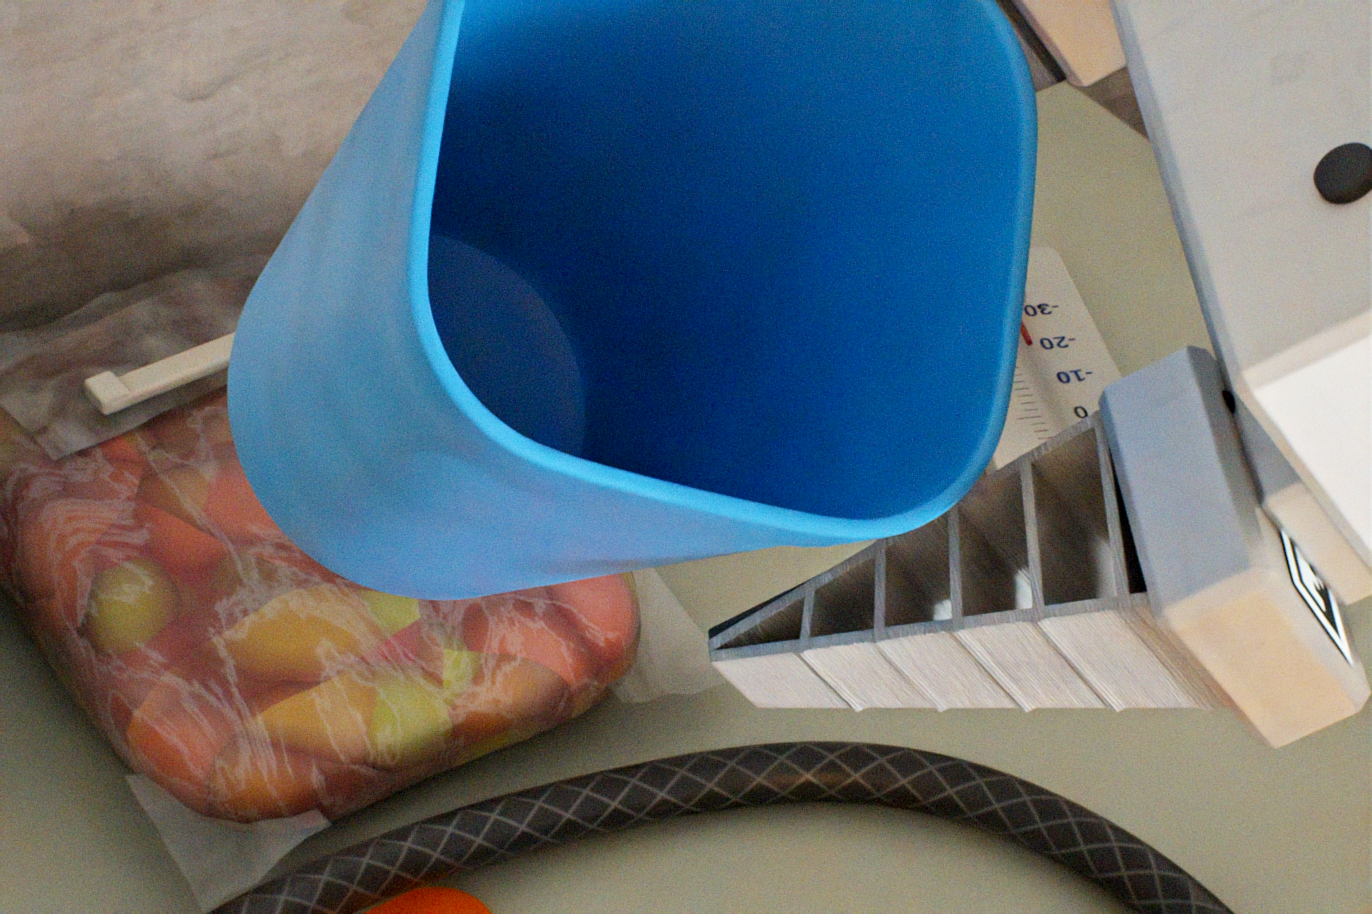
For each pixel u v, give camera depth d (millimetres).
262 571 752
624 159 377
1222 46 312
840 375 349
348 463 342
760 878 737
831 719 779
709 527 311
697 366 383
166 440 789
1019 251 323
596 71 358
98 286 886
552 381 406
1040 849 740
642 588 813
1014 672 321
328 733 726
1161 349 898
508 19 345
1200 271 299
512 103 367
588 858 741
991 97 331
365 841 713
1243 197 300
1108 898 736
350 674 733
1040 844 738
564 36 350
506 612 752
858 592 334
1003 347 320
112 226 875
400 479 331
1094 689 319
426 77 303
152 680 732
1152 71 316
